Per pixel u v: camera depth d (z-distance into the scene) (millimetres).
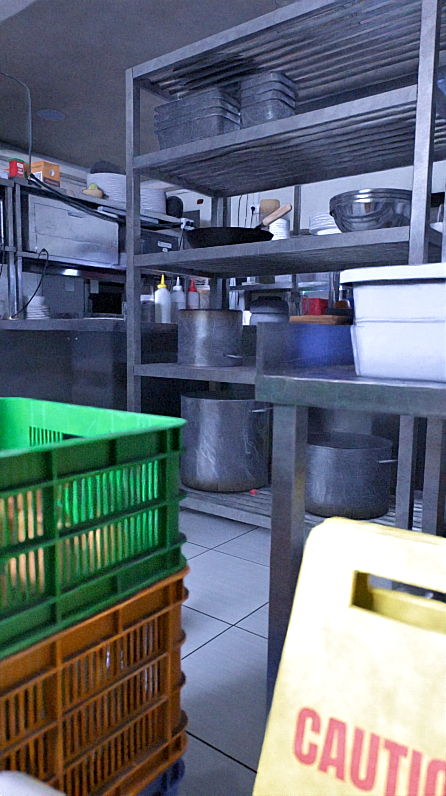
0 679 521
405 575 517
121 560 637
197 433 2154
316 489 1882
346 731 519
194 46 1900
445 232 1478
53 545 550
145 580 660
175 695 727
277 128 1733
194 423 2159
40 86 3675
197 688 1279
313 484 1890
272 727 556
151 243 4328
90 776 621
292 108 1884
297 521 862
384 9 1667
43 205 3552
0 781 443
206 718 1179
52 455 538
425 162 1475
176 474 705
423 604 555
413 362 760
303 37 1831
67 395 2103
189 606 1666
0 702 511
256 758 1069
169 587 686
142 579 660
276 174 2246
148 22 2904
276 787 544
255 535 2271
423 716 489
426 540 528
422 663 497
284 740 548
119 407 2278
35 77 3547
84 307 5761
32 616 544
